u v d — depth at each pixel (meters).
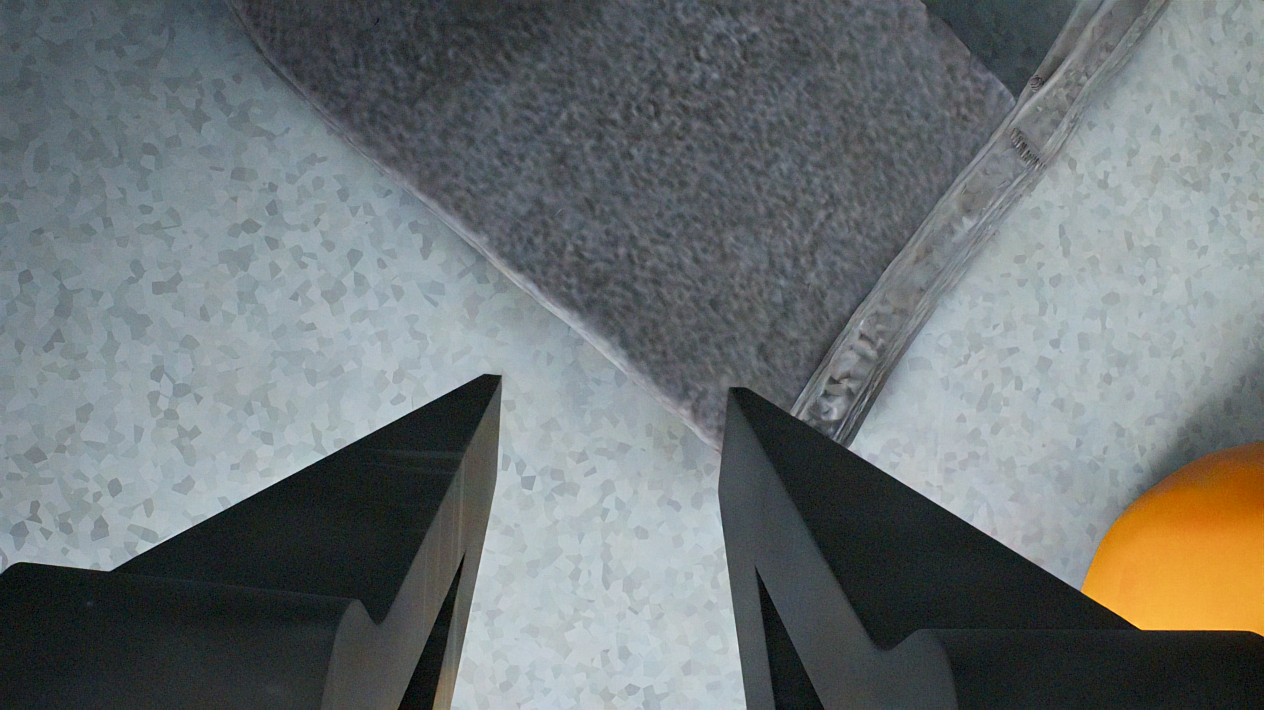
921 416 0.369
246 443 0.324
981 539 0.167
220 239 0.324
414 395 0.334
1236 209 0.397
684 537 0.351
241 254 0.325
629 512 0.347
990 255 0.376
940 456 0.370
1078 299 0.383
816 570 0.164
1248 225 0.398
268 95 0.327
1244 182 0.398
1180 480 0.359
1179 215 0.392
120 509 0.316
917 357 0.369
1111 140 0.387
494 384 0.195
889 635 0.149
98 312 0.316
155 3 0.321
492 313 0.340
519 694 0.338
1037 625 0.152
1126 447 0.385
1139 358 0.387
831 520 0.169
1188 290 0.392
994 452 0.374
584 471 0.344
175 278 0.321
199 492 0.320
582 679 0.343
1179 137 0.393
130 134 0.319
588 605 0.344
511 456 0.340
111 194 0.318
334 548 0.157
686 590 0.350
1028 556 0.376
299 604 0.131
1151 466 0.387
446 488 0.170
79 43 0.317
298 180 0.329
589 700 0.343
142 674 0.127
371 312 0.332
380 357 0.332
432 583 0.167
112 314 0.317
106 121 0.318
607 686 0.344
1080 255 0.383
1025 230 0.379
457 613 0.184
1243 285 0.397
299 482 0.169
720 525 0.353
